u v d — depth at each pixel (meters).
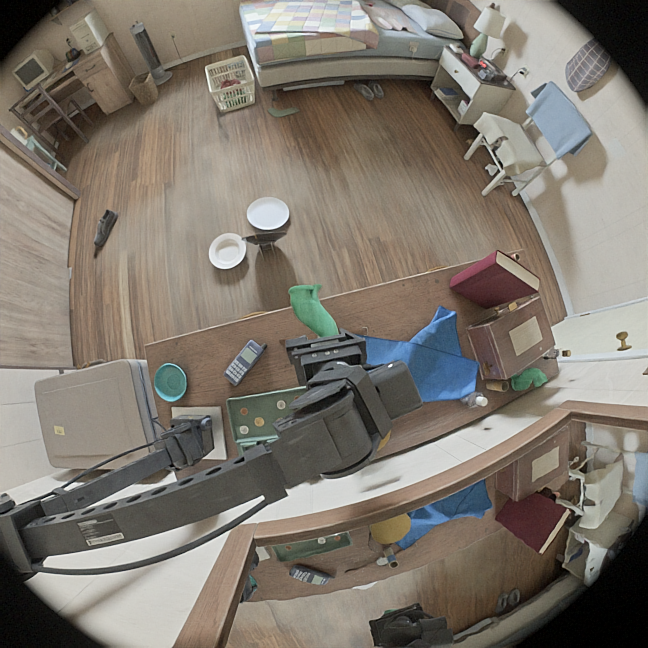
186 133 1.816
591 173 0.981
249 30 1.368
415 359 0.656
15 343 0.975
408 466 0.547
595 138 0.838
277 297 1.543
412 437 0.629
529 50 0.924
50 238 1.414
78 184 1.765
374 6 1.469
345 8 1.385
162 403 0.648
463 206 1.664
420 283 0.707
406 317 0.689
